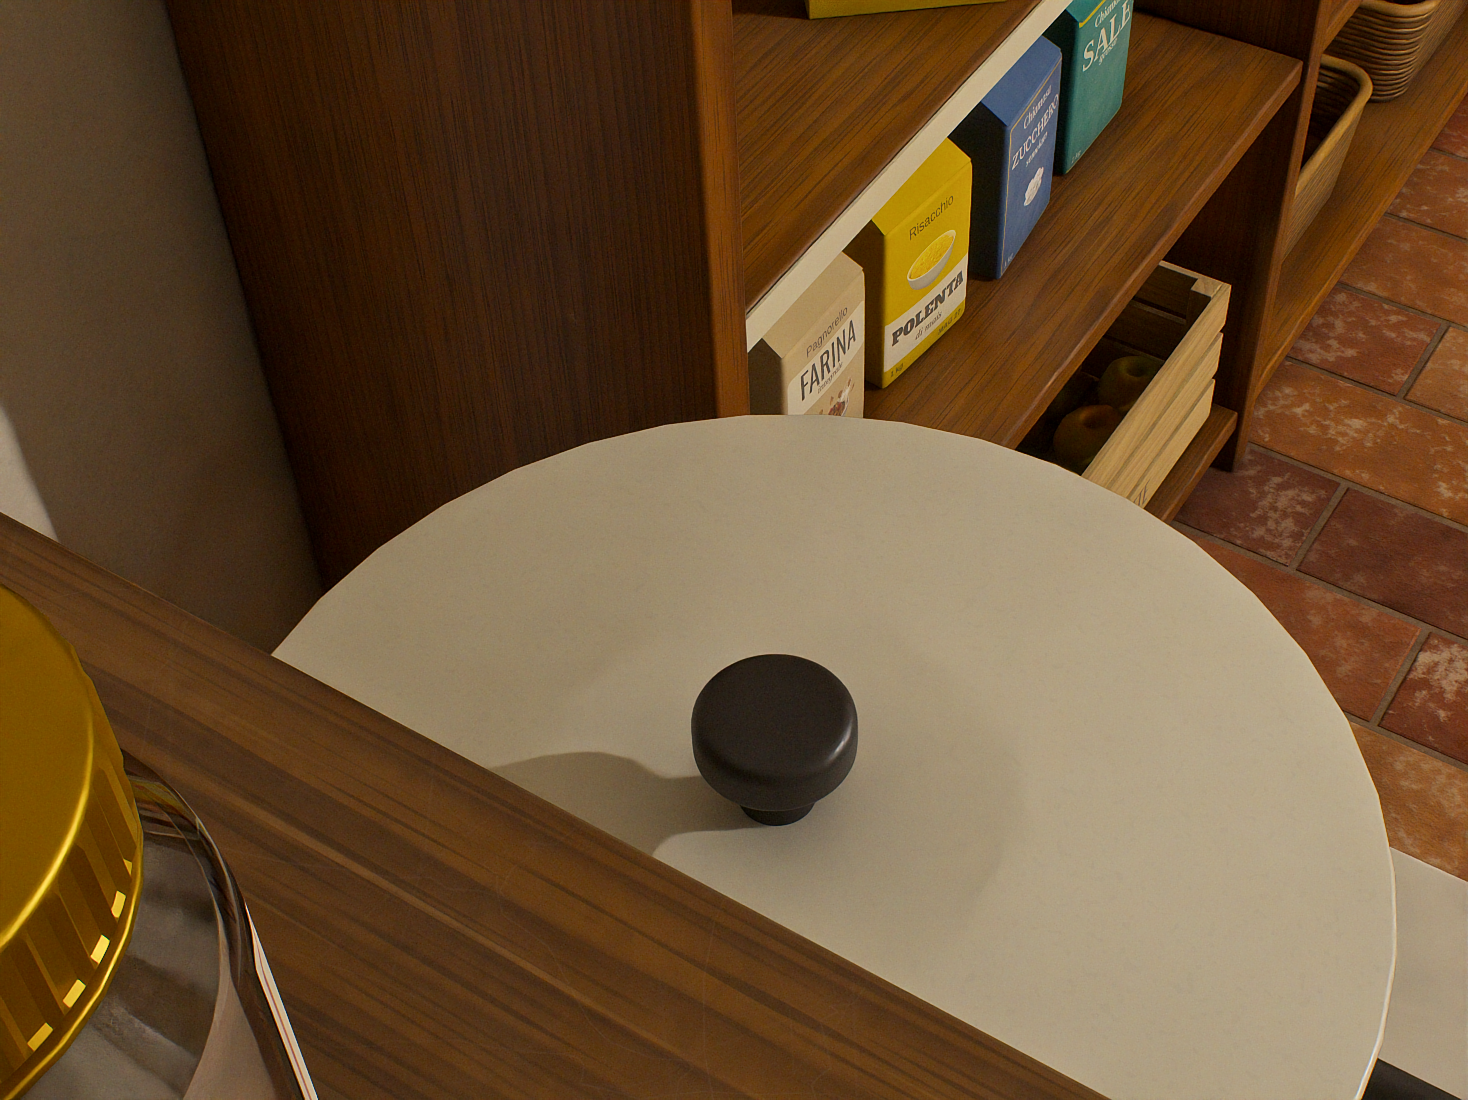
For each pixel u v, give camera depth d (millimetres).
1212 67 1911
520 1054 285
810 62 1295
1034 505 623
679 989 291
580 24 1017
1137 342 2191
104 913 191
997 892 521
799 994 290
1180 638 586
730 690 523
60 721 191
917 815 537
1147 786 547
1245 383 2203
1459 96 2578
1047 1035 501
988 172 1652
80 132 1182
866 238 1551
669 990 291
